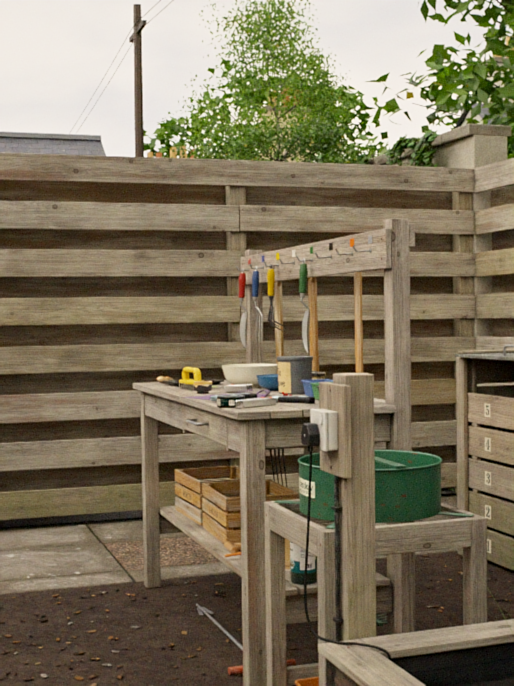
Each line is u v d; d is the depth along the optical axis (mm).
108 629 3752
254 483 2975
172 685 3165
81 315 5667
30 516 5602
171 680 3210
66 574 4571
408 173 6275
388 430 3128
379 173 6214
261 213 5983
